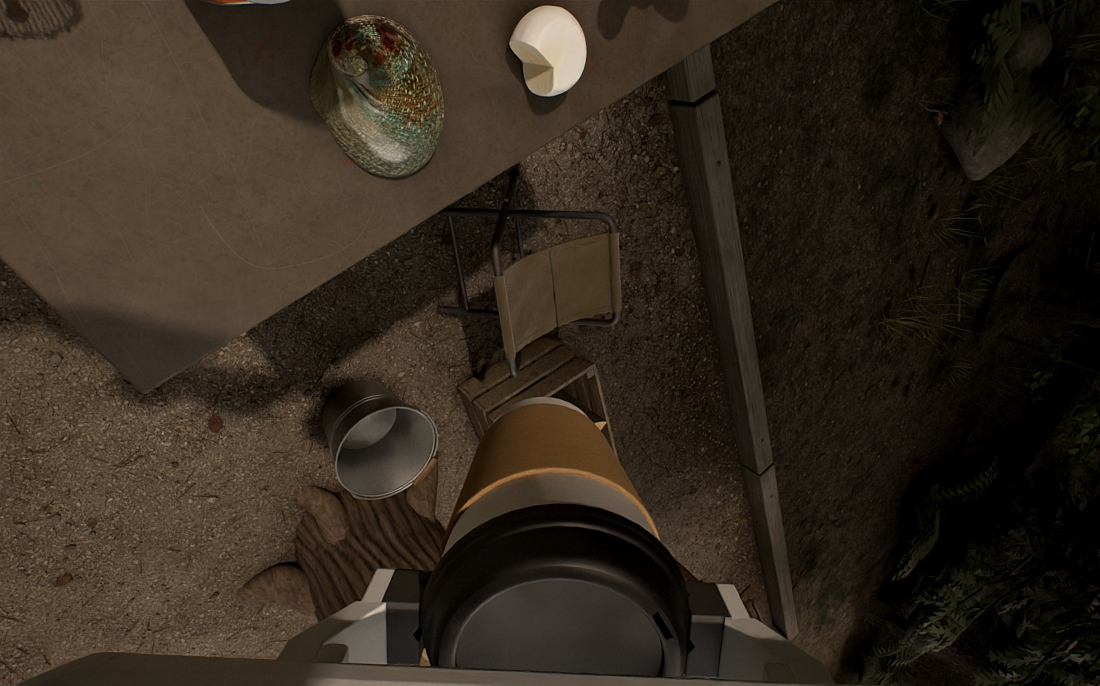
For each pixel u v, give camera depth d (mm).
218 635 1705
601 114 1753
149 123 404
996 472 4662
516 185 1687
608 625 142
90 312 426
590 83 578
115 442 1368
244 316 484
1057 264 3767
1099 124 2483
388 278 1581
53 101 374
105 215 410
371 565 1536
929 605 5401
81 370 1278
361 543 1598
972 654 5347
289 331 1490
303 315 1491
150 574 1529
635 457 2470
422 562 1544
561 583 139
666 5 592
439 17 480
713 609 158
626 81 600
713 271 2204
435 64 492
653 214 2015
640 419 2392
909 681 5639
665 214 2045
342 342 1578
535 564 135
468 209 1495
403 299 1628
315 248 495
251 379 1484
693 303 2303
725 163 1948
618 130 1807
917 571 4746
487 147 545
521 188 1699
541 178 1723
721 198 2000
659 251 2096
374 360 1649
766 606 3826
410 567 1521
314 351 1545
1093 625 3790
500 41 515
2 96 361
